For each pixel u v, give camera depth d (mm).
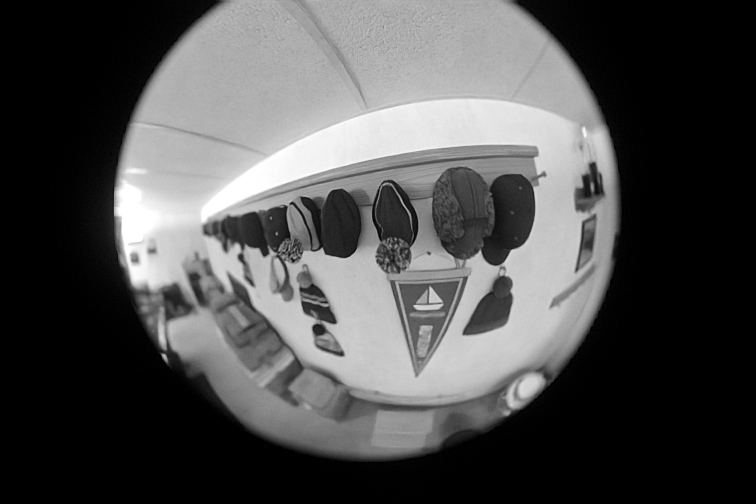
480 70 182
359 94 339
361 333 461
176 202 699
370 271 444
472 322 297
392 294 419
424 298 367
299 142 550
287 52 147
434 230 377
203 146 303
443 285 350
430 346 345
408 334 378
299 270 558
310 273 535
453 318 343
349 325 479
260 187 660
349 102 373
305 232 405
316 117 423
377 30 131
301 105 343
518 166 260
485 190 222
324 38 138
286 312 629
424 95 344
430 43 150
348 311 478
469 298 330
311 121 440
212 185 747
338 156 480
